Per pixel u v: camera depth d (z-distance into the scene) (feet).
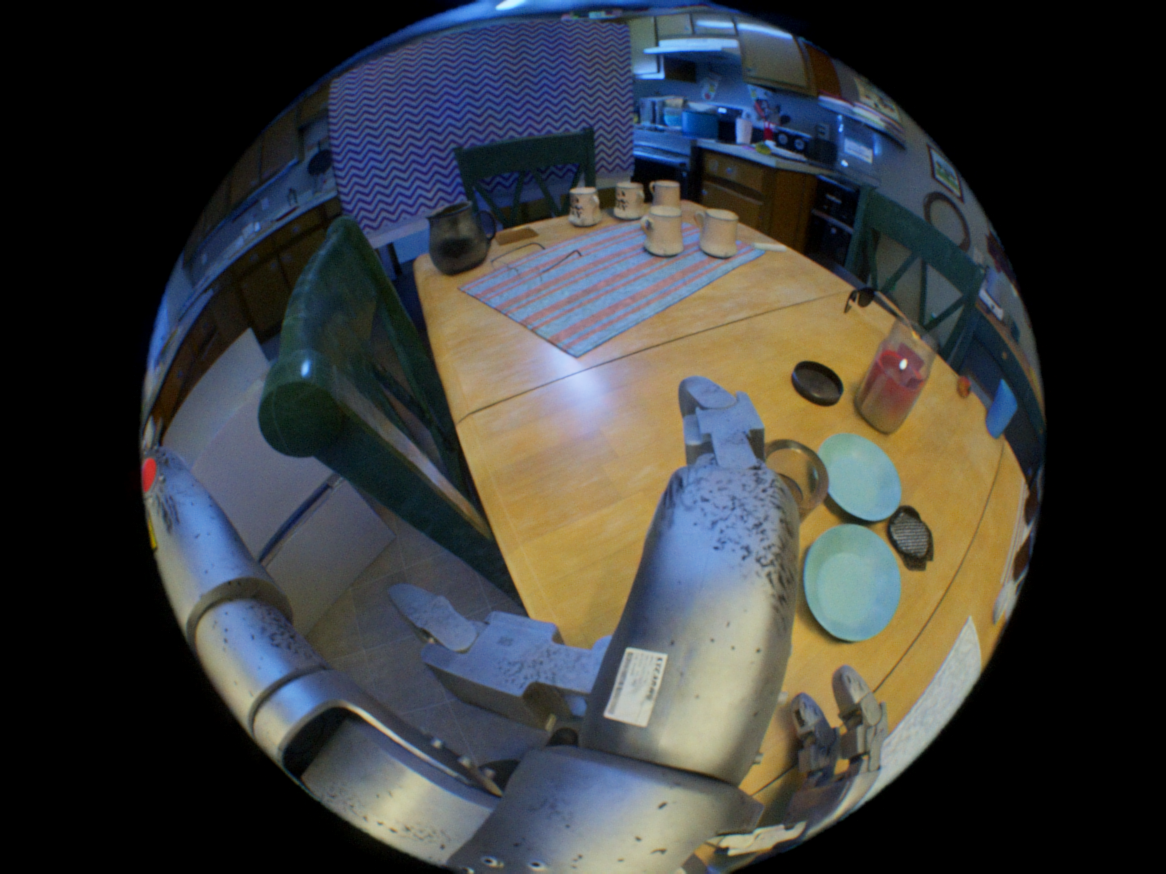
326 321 0.938
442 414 2.392
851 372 1.599
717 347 1.716
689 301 1.993
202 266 5.026
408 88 2.389
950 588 0.846
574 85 3.248
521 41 2.409
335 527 3.045
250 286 5.874
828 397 1.483
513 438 1.406
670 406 1.478
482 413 1.497
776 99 4.486
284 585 2.613
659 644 0.213
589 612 0.992
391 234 3.796
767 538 0.241
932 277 3.875
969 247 2.656
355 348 1.133
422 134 3.009
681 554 0.253
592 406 1.494
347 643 3.007
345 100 1.994
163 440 1.795
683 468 0.334
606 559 1.094
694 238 2.615
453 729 2.554
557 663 0.282
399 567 3.619
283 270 6.323
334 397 0.548
